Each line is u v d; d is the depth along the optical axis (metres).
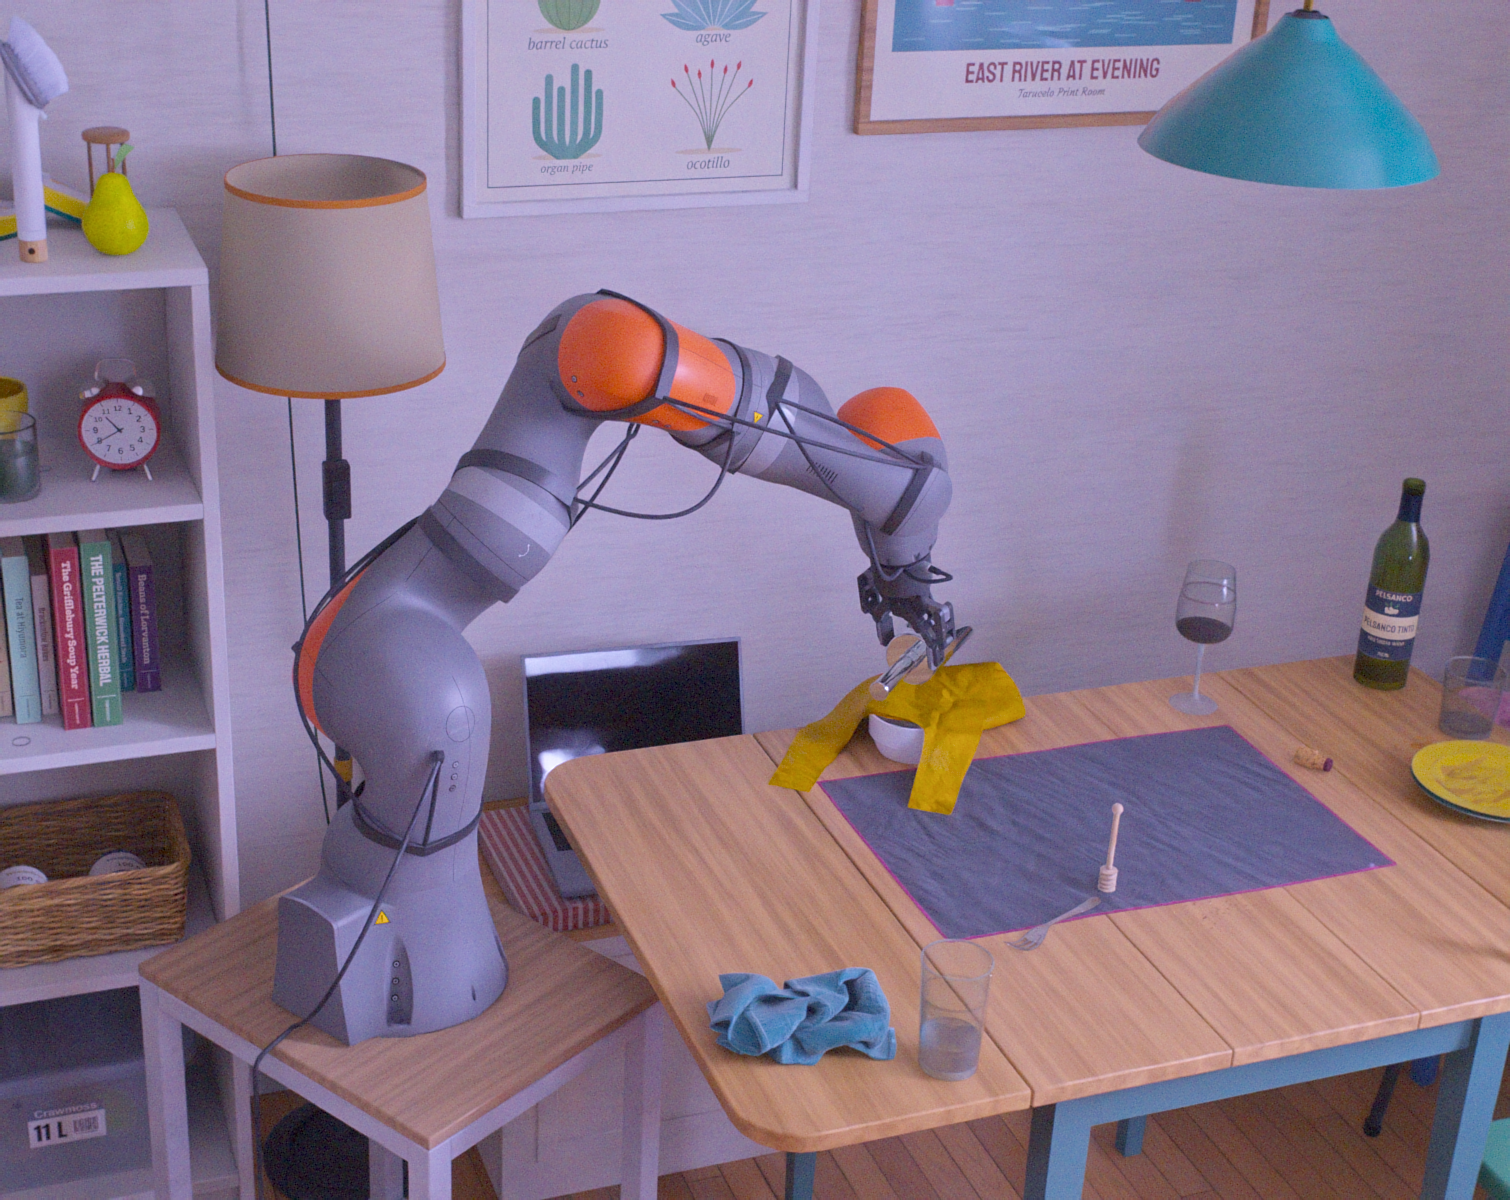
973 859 2.648
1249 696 3.087
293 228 2.606
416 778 2.318
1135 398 3.476
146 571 2.862
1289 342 3.537
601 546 3.249
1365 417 3.649
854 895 2.564
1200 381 3.506
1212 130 2.177
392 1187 2.971
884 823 2.717
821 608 3.423
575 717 3.218
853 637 3.465
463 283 3.019
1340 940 2.526
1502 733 3.021
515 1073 2.376
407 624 2.336
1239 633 3.733
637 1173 2.616
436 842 2.370
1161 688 3.098
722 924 2.497
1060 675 3.636
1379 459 3.693
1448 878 2.659
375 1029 2.418
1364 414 3.646
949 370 3.338
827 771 2.834
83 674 2.799
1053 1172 2.363
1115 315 3.403
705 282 3.143
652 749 2.868
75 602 2.759
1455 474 3.763
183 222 2.856
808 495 3.337
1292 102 2.159
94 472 2.752
